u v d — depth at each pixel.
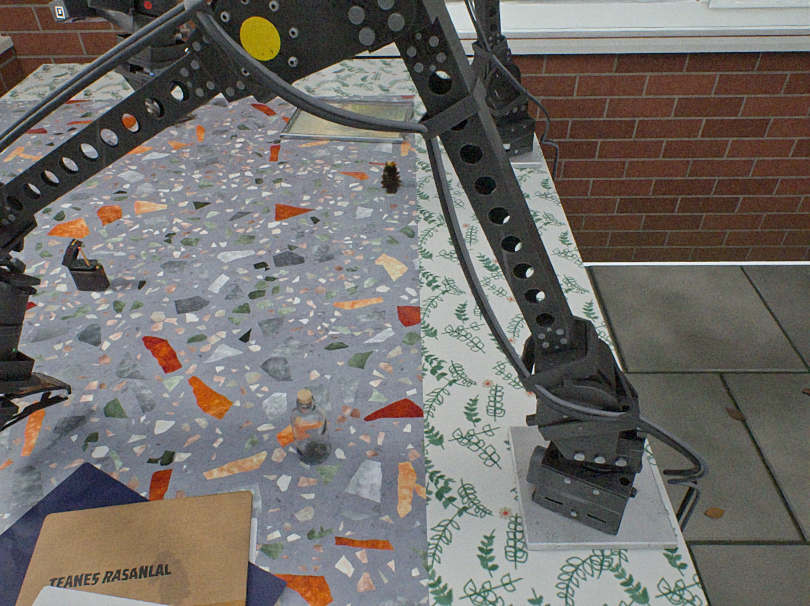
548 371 0.537
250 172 1.243
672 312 2.270
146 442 0.741
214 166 1.265
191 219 1.114
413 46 0.400
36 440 0.745
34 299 0.948
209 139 1.360
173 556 0.626
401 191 1.178
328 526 0.654
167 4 0.837
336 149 1.315
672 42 1.913
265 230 1.083
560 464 0.616
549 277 0.504
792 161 2.204
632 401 0.542
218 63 0.415
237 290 0.958
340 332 0.882
